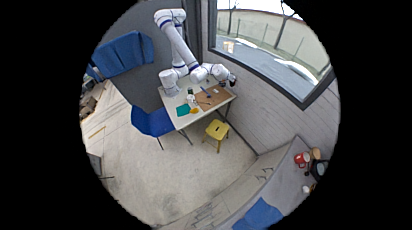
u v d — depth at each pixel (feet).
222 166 4.012
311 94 1.311
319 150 1.409
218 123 3.808
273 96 2.246
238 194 1.920
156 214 2.379
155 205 2.649
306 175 1.195
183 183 3.465
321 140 1.335
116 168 3.355
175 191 3.200
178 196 3.069
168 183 3.397
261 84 2.415
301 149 1.644
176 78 3.118
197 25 3.103
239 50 14.877
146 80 3.509
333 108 0.953
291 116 1.974
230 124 5.289
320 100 1.177
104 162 3.359
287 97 1.870
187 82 4.043
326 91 1.006
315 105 1.311
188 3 2.231
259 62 11.794
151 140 4.679
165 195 3.027
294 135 2.060
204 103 3.246
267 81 2.180
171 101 3.313
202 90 3.696
